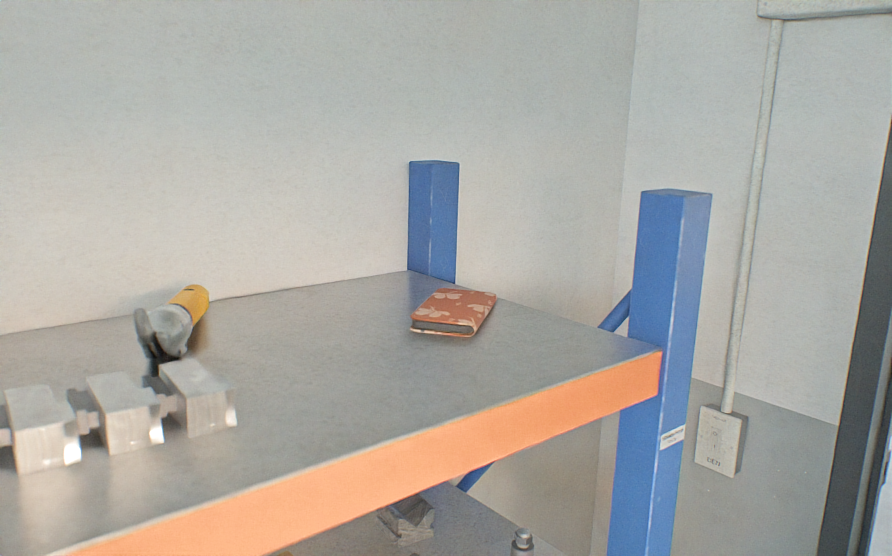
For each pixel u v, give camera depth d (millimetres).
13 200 842
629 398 836
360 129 1126
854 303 1257
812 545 1369
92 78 870
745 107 1358
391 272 1222
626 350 848
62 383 709
